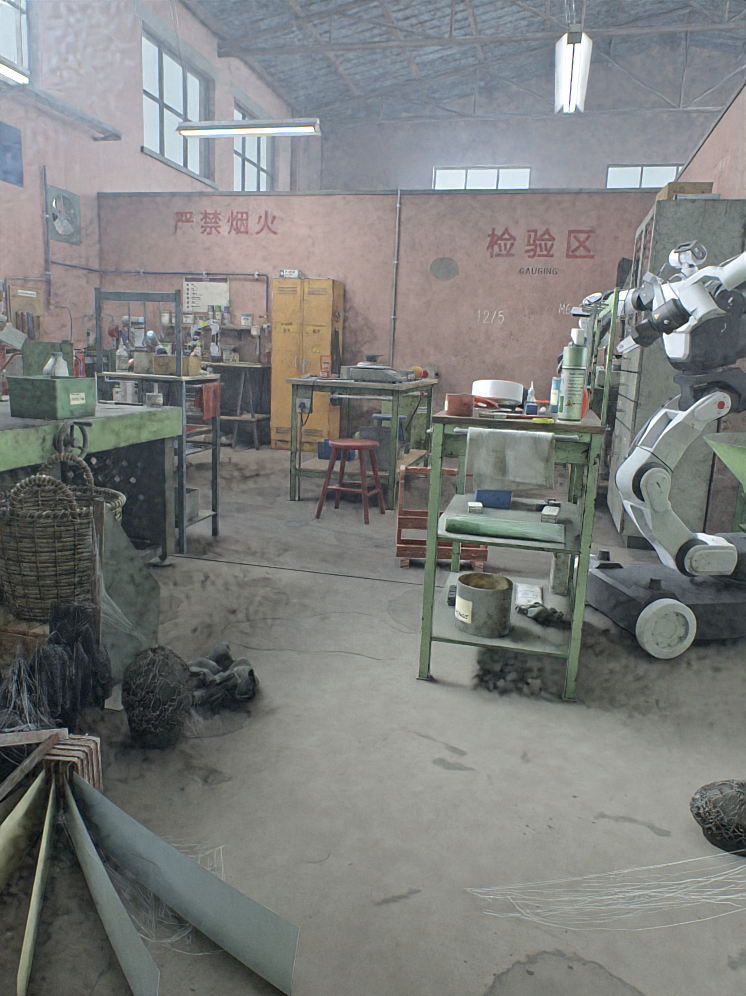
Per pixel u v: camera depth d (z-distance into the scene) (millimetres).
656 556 3698
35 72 6429
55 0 6516
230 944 1170
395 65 11325
